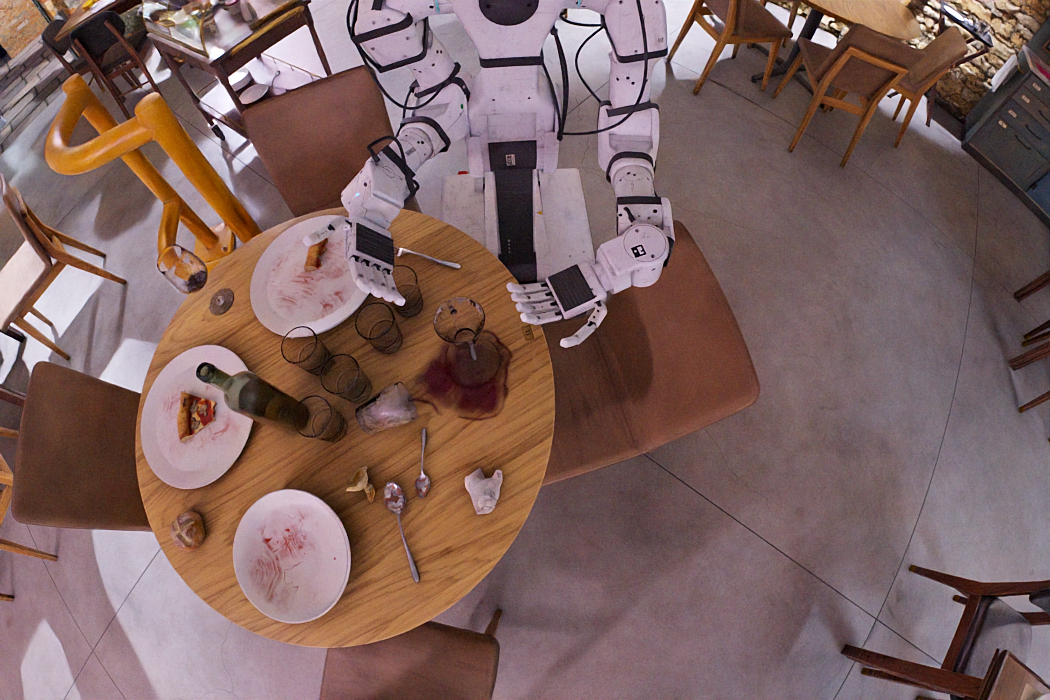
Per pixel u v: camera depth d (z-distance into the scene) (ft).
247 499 2.545
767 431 5.232
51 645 3.807
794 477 5.019
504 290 3.094
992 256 6.473
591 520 4.863
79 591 4.186
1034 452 5.027
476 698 2.925
